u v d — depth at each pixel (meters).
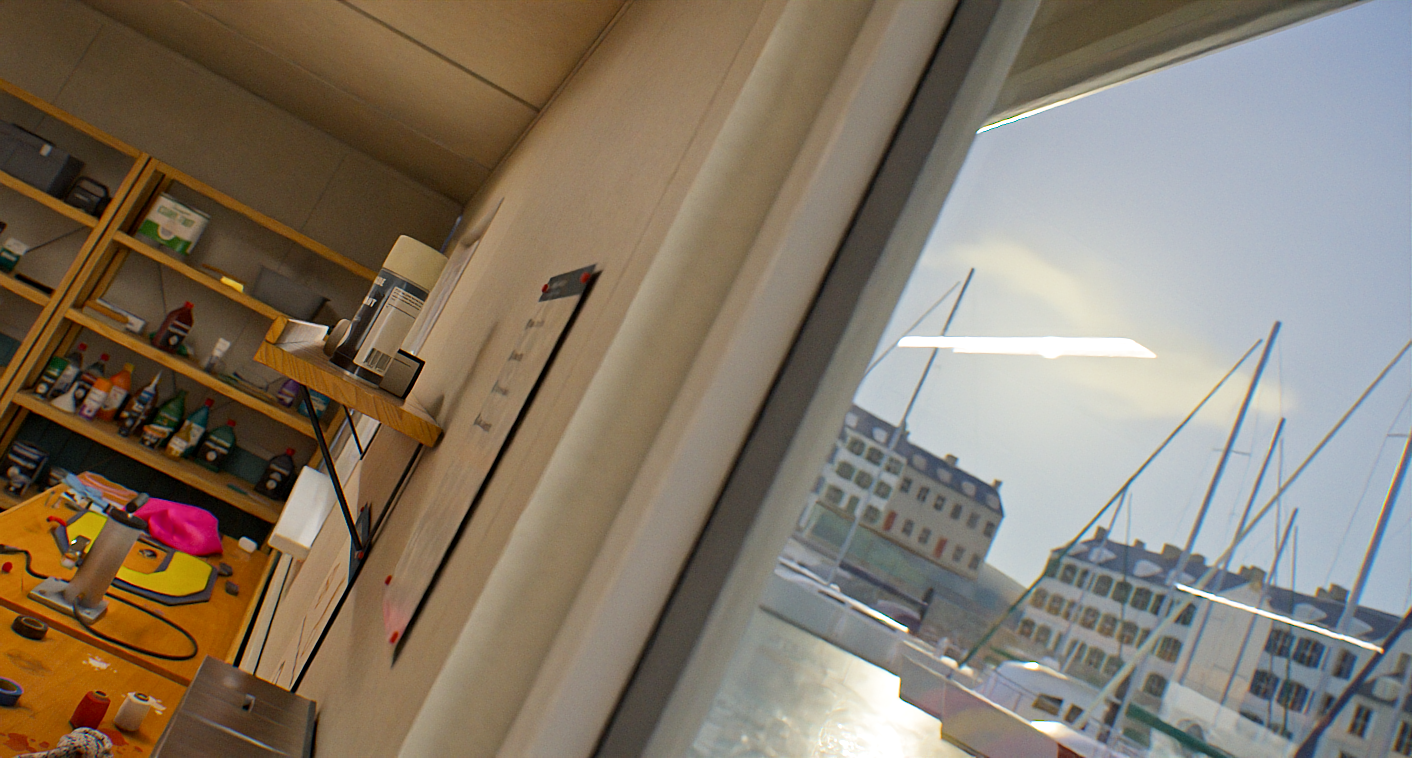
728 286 0.638
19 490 4.602
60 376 4.691
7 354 4.990
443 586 0.734
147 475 5.072
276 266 5.277
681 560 0.569
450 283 3.619
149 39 5.228
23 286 4.595
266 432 5.206
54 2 5.152
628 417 0.618
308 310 4.919
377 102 4.142
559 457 0.608
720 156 0.643
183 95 5.246
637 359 0.622
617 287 0.717
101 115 5.158
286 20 3.603
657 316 0.627
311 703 0.962
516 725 0.579
